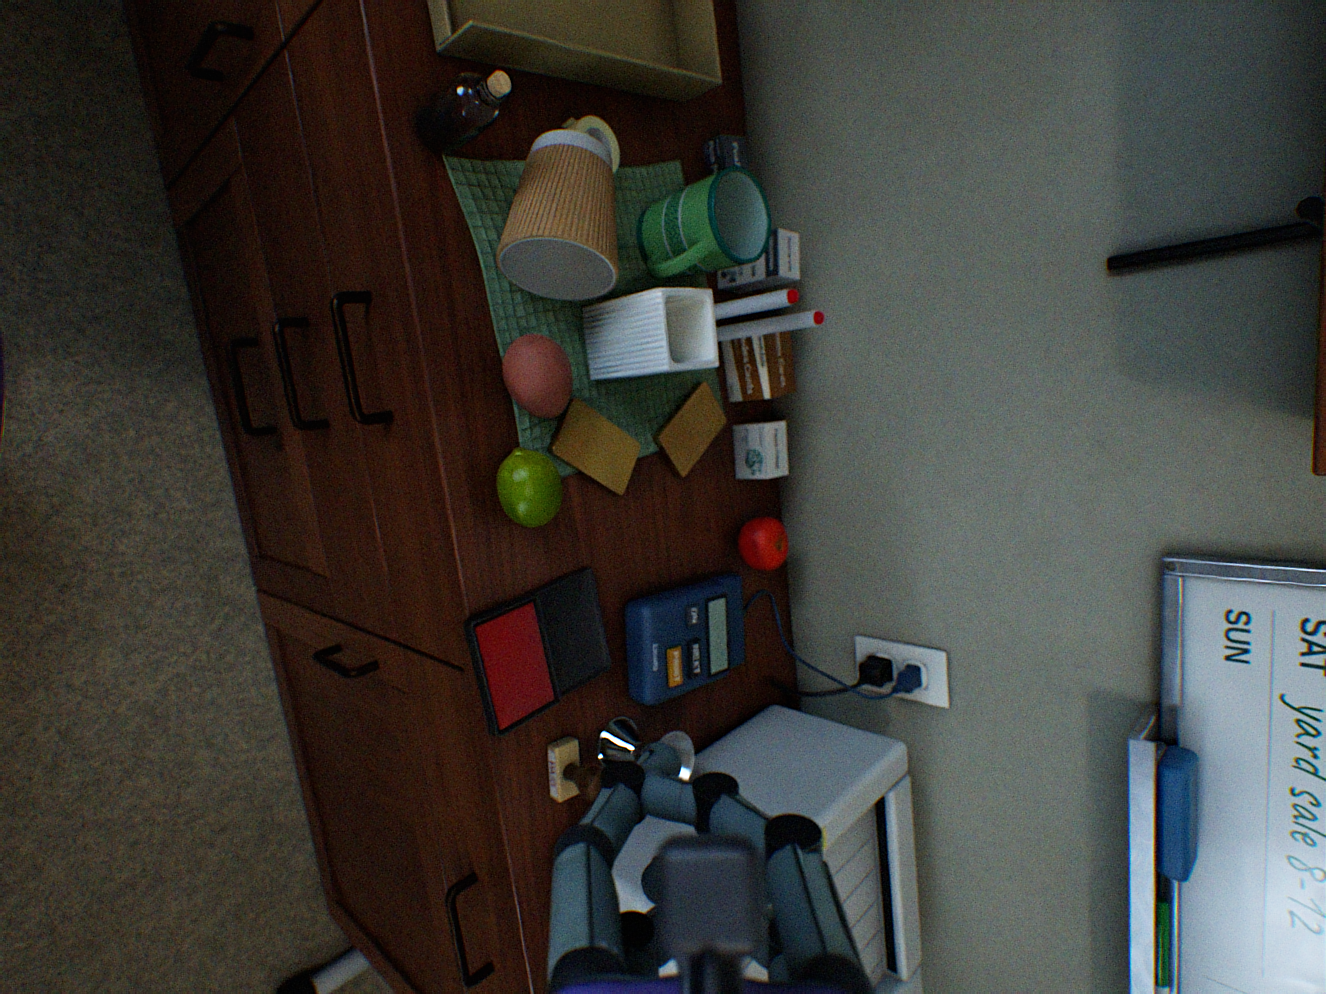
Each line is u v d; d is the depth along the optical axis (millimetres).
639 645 730
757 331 754
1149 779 627
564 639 698
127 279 1087
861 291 804
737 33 841
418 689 769
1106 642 701
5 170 988
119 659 1100
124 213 1081
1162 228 604
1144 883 648
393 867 972
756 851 122
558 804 705
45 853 1049
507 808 664
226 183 867
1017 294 693
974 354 732
